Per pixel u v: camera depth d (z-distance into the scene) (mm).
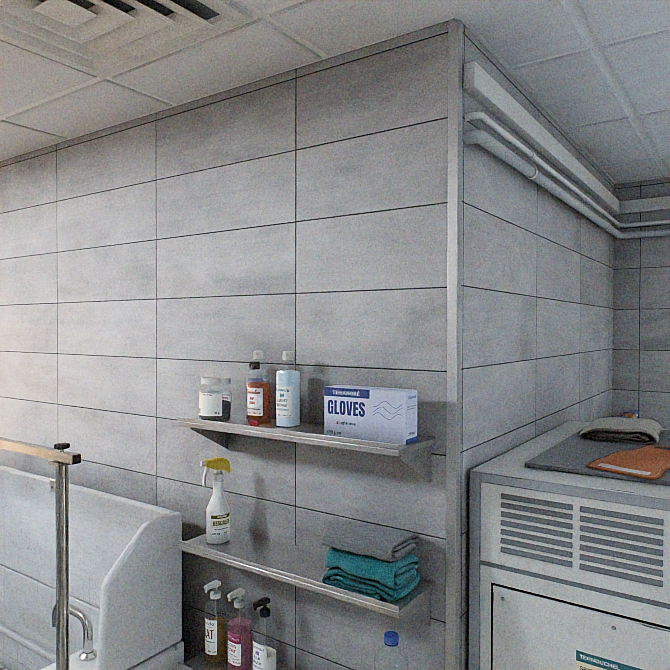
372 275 1537
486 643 1436
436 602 1444
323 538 1430
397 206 1493
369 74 1535
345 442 1367
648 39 1486
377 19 1393
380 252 1523
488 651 1434
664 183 2863
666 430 1953
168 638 1795
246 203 1784
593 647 1295
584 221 2471
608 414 2931
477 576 1444
